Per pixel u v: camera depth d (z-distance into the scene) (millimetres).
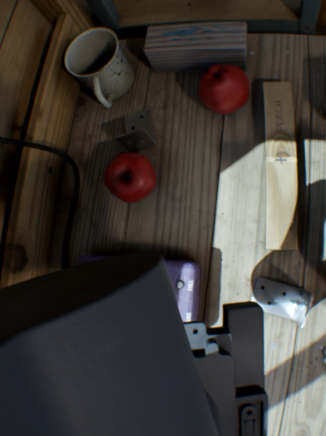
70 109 483
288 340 360
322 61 405
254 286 382
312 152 390
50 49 430
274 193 373
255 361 161
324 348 337
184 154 434
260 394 155
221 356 137
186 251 411
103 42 444
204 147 428
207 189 418
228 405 137
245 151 413
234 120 424
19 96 450
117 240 437
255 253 388
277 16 498
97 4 511
